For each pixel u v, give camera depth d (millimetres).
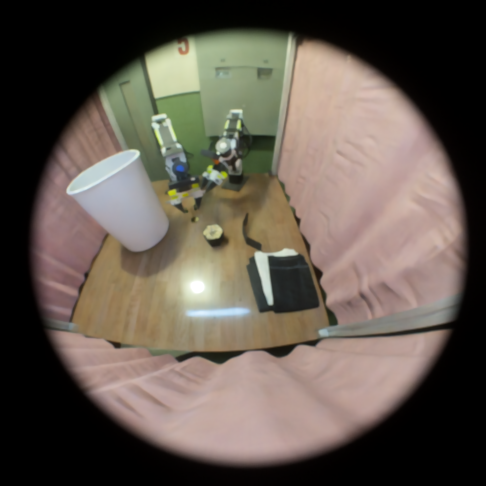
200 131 1086
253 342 389
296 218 1667
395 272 207
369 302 287
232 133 561
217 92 767
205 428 60
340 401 89
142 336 370
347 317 373
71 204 393
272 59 586
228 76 692
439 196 119
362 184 276
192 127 1042
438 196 120
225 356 585
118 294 443
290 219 700
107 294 436
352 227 336
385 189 222
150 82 656
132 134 972
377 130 204
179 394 134
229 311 443
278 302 429
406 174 174
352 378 119
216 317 429
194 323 414
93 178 382
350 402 82
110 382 121
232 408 84
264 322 425
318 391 118
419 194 149
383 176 215
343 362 161
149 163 1269
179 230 639
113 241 592
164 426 68
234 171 816
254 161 1413
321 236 498
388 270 227
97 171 387
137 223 447
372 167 237
